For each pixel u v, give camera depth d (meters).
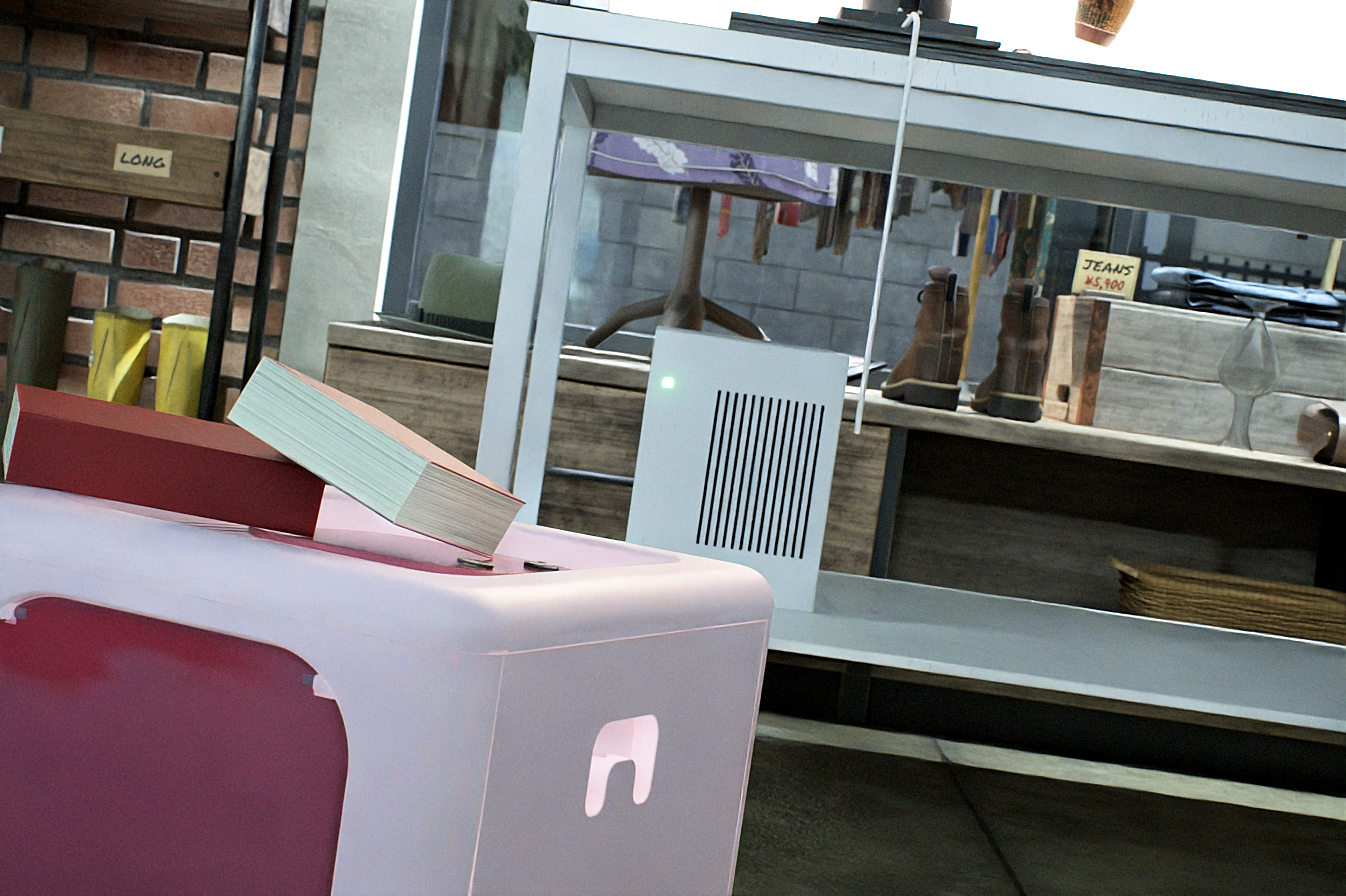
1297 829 3.318
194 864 1.458
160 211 4.324
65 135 3.886
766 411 2.924
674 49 2.578
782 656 3.665
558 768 1.493
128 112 4.314
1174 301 4.056
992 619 3.146
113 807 1.483
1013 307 3.709
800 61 2.578
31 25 4.319
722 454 2.926
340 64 4.305
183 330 4.086
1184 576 3.959
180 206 4.323
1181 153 2.591
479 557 1.738
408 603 1.400
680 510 2.930
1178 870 2.927
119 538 1.486
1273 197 3.365
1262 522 4.311
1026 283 3.703
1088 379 3.954
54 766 1.502
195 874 1.457
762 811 2.918
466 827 1.406
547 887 1.504
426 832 1.395
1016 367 3.707
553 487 3.634
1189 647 3.153
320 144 4.312
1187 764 3.685
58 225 4.323
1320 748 3.682
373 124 4.309
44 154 3.888
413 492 1.556
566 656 1.480
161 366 4.109
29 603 1.512
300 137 4.313
